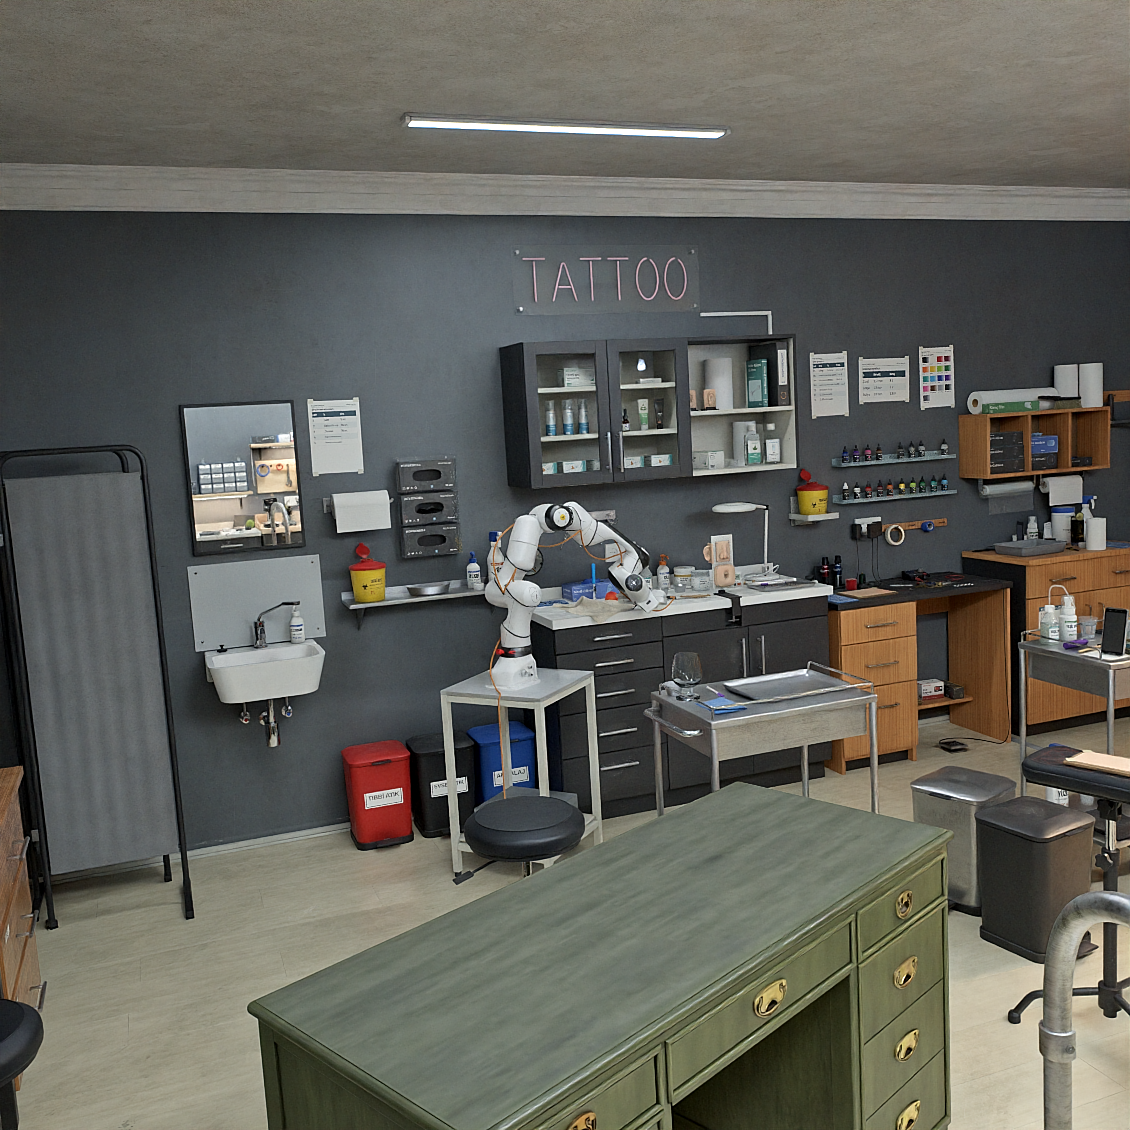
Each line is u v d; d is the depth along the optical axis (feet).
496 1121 4.997
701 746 10.524
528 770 15.627
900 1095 7.727
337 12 8.941
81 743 12.966
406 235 15.223
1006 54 11.066
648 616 15.184
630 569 14.427
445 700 13.595
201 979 11.643
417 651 15.839
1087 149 15.720
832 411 17.892
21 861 10.878
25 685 12.693
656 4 9.164
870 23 9.924
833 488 18.041
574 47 10.119
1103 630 11.819
